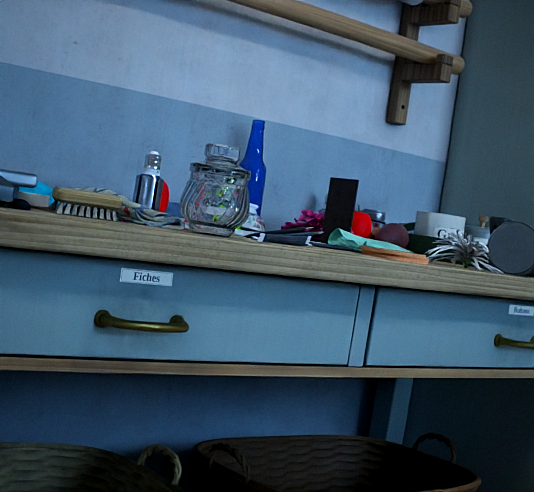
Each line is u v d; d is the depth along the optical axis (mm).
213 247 1099
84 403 1820
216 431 2026
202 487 1662
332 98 2113
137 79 1806
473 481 1776
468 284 1387
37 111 1688
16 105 1661
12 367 1009
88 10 1723
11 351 1003
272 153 2028
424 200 2336
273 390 2110
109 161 1791
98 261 1056
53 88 1701
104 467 1578
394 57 2216
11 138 1663
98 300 1062
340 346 1301
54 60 1695
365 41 2014
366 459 1998
